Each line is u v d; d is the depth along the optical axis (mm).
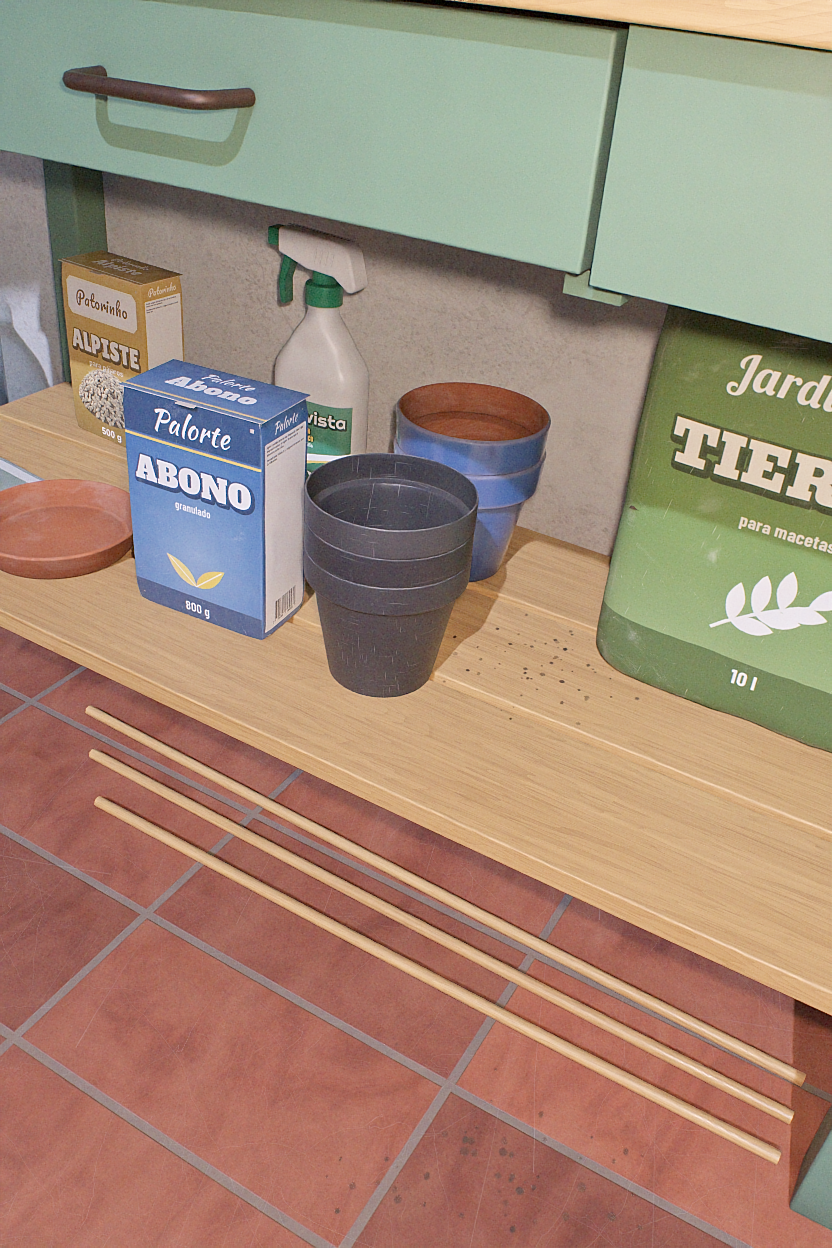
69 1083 720
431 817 691
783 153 411
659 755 753
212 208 1116
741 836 690
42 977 790
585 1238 659
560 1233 661
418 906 878
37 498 970
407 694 789
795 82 397
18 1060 731
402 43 465
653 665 804
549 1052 771
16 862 882
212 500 781
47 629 822
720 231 436
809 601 717
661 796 717
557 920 877
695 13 386
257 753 1022
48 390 1217
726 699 785
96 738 1021
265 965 817
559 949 841
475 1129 716
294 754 733
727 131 417
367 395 989
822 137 401
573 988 821
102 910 848
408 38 463
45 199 1230
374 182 504
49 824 922
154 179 568
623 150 441
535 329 993
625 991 812
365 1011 789
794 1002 824
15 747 1001
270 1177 677
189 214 1134
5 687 1075
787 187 416
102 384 1080
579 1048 766
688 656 786
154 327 1021
